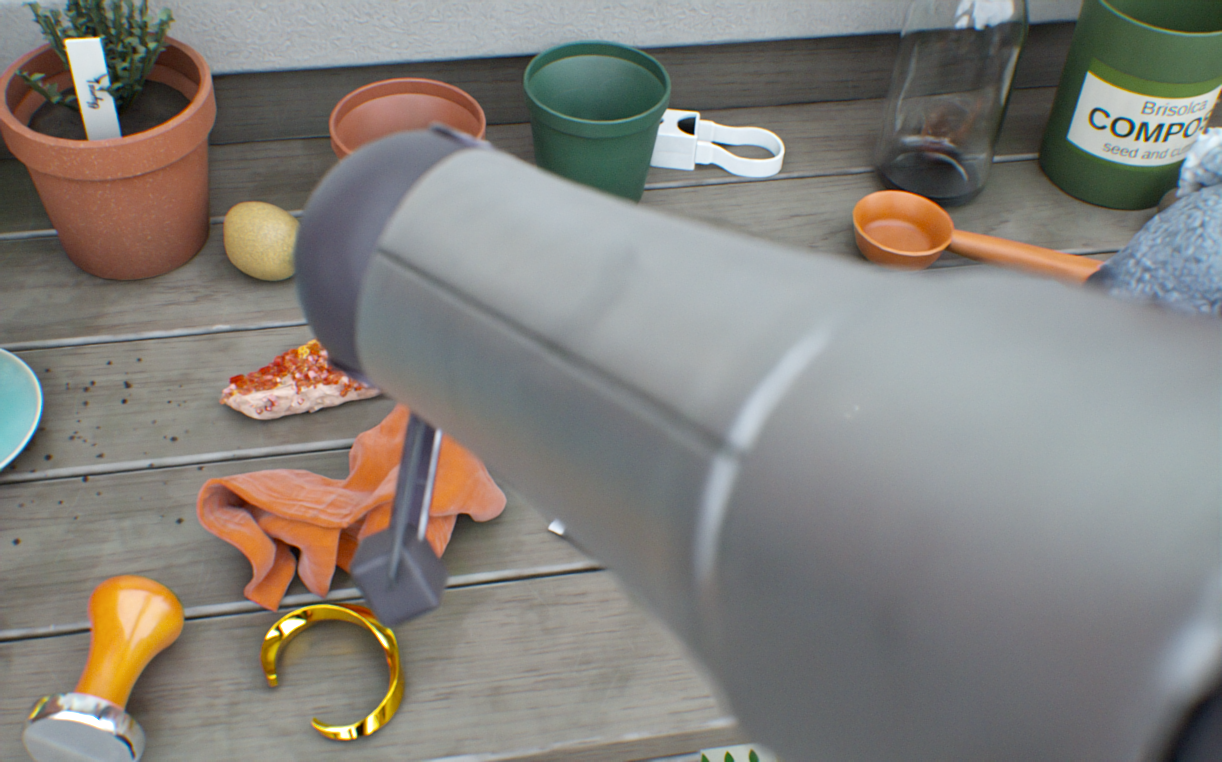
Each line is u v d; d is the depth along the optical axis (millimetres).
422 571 469
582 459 248
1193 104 928
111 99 806
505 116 1016
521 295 288
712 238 270
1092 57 931
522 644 717
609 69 954
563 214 309
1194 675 129
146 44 883
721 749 1011
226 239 877
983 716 147
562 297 274
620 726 687
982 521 155
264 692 691
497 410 287
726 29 976
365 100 901
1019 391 165
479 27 941
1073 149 974
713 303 235
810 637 174
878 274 222
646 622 730
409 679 700
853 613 167
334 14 915
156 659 701
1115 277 719
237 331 869
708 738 696
